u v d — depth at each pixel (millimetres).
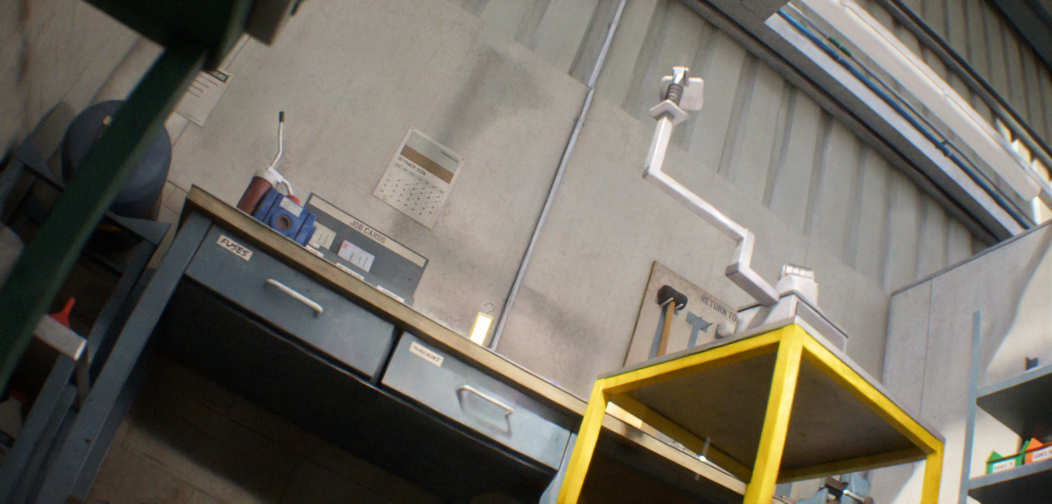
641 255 3088
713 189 3393
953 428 2957
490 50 3106
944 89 2653
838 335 1756
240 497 2131
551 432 1875
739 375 1599
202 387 2192
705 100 3663
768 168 3735
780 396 1321
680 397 1751
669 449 1967
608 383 1760
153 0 765
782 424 1302
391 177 2713
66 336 1486
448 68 2984
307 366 1771
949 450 2915
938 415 3067
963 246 4319
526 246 2867
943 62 5061
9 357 611
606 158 3178
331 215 2564
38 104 1847
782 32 3873
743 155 3651
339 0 2869
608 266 2999
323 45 2772
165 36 808
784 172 3747
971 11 5601
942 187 4283
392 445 2044
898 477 3085
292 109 2632
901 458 1637
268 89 2616
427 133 2843
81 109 2246
